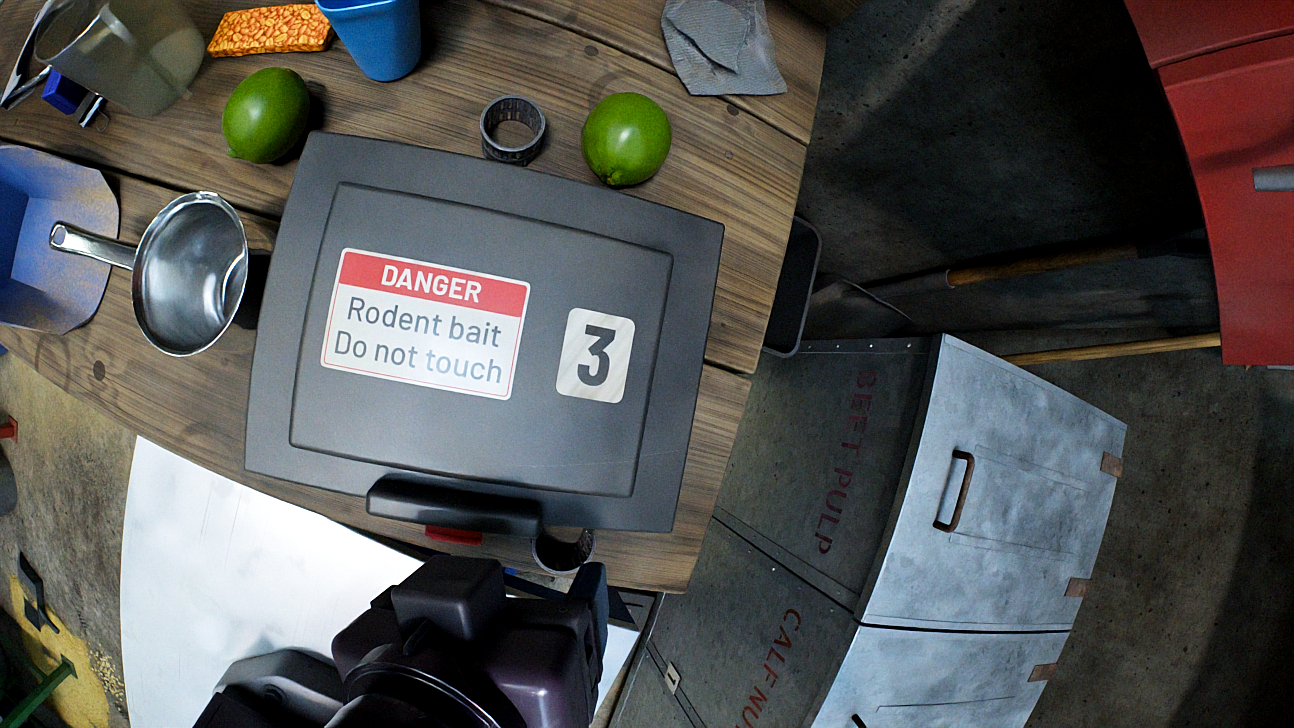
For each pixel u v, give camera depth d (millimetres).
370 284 197
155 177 207
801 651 662
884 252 932
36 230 148
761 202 369
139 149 196
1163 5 86
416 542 288
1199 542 407
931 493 575
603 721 1232
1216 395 444
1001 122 427
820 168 717
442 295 209
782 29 376
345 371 194
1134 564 541
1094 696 489
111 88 171
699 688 868
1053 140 400
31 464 559
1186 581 406
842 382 805
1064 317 818
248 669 264
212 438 236
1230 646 241
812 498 783
